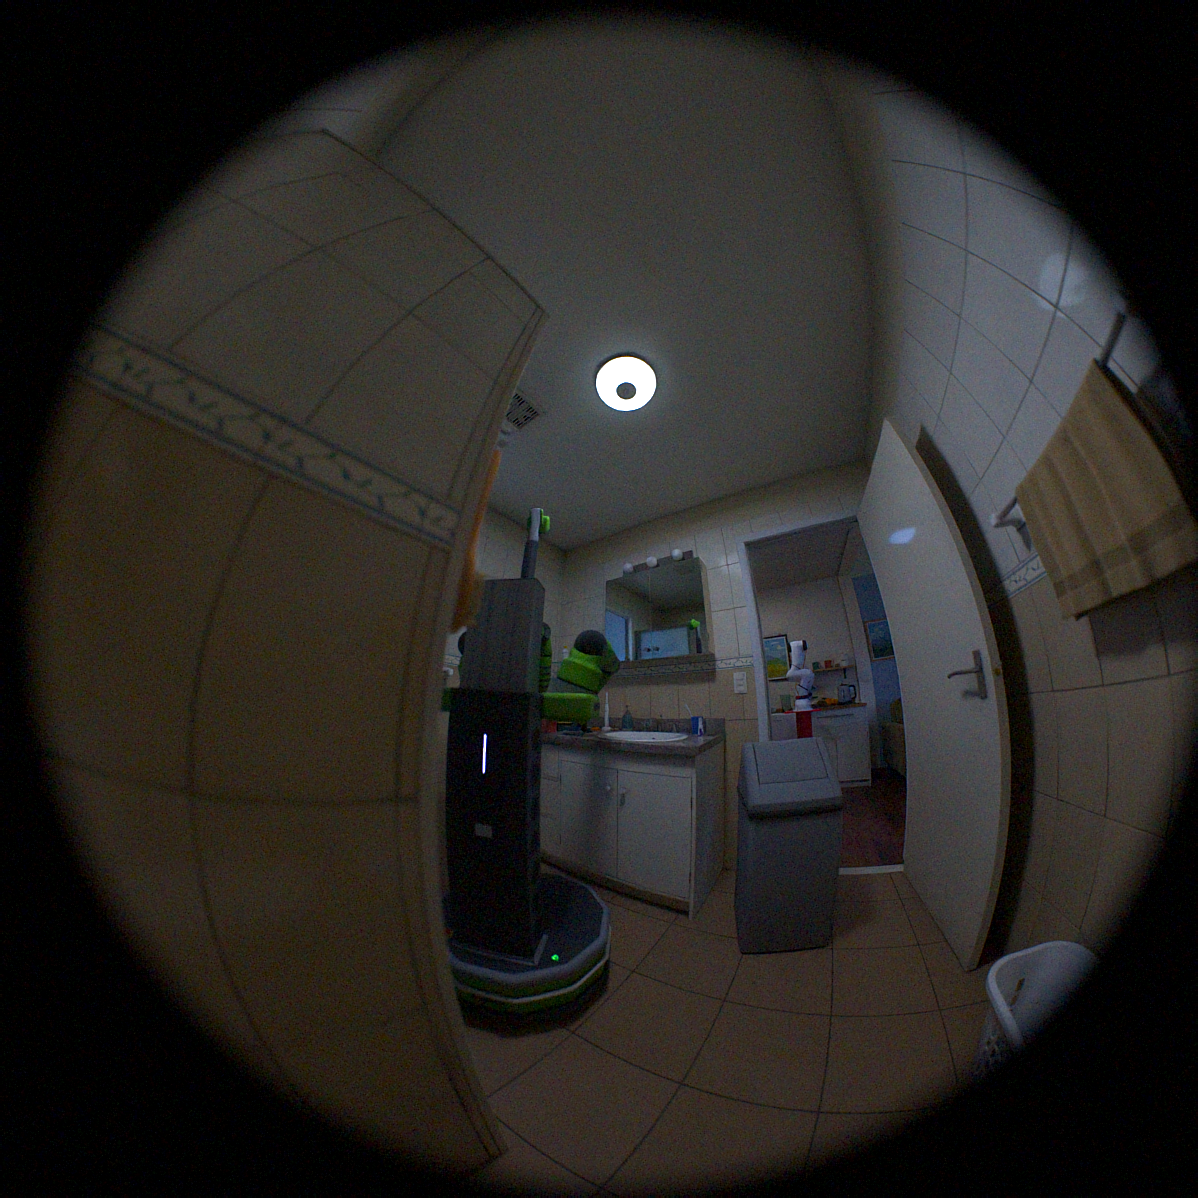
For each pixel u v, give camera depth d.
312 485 0.205
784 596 3.536
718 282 0.723
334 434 0.222
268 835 0.115
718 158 0.286
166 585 0.083
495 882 0.544
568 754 1.482
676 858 1.015
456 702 0.709
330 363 0.204
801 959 0.519
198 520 0.108
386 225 0.206
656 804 1.146
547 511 2.191
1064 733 0.218
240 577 0.145
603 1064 0.234
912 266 0.311
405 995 0.125
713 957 0.634
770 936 0.621
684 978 0.550
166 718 0.070
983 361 0.294
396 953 0.150
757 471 1.722
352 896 0.151
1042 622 0.333
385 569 0.273
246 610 0.148
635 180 0.391
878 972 0.327
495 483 1.859
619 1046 0.295
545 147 0.267
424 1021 0.116
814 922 0.595
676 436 1.509
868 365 0.893
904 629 1.034
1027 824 0.259
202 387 0.083
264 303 0.107
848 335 0.794
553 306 0.839
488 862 0.564
